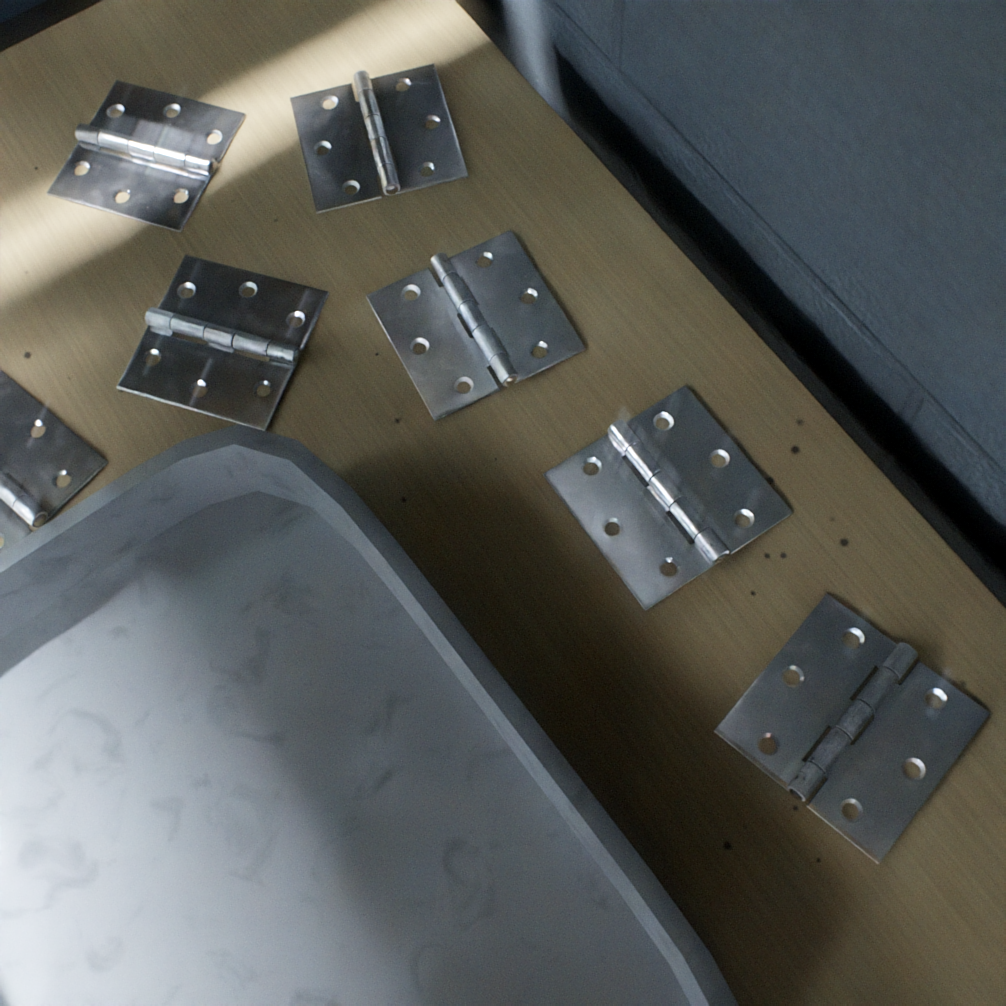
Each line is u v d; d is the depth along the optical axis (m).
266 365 0.544
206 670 0.484
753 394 0.526
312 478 0.471
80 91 0.620
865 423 0.574
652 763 0.463
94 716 0.479
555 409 0.528
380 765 0.465
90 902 0.450
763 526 0.499
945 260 0.453
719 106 0.532
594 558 0.499
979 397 0.482
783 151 0.508
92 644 0.492
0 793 0.469
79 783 0.469
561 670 0.480
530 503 0.511
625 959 0.431
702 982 0.389
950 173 0.424
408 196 0.580
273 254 0.571
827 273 0.530
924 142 0.427
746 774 0.459
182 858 0.455
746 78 0.502
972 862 0.442
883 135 0.444
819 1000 0.426
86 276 0.572
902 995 0.425
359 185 0.583
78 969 0.440
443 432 0.527
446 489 0.516
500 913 0.440
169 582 0.501
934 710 0.464
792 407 0.522
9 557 0.465
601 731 0.469
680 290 0.550
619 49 0.583
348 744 0.469
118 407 0.542
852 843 0.447
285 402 0.538
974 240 0.432
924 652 0.475
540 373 0.536
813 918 0.437
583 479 0.512
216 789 0.465
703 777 0.460
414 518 0.511
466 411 0.531
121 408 0.541
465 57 0.614
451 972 0.433
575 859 0.446
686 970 0.399
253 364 0.545
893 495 0.503
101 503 0.472
